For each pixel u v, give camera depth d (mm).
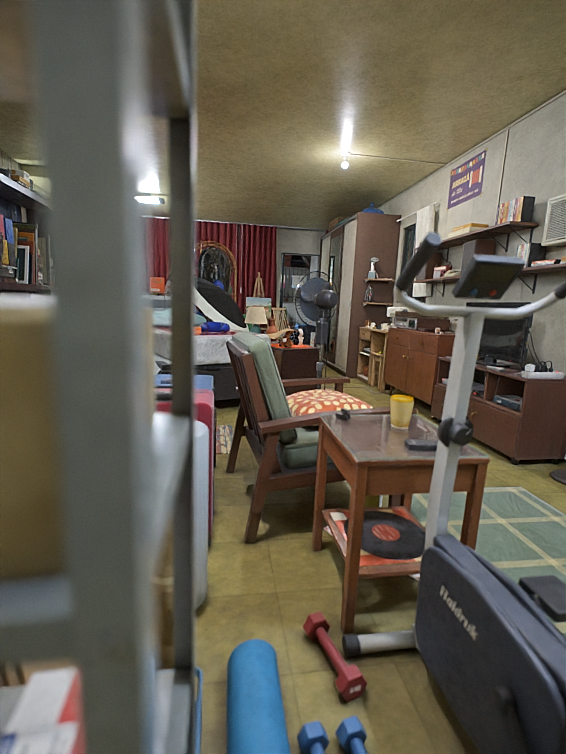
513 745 660
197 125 3434
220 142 3776
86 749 175
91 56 126
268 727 802
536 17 2031
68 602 172
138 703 174
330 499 1985
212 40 2314
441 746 876
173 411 471
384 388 4568
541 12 1997
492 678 743
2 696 491
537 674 639
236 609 1245
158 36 281
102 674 169
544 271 2719
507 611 750
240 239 7514
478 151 3583
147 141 3825
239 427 2207
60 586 181
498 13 2015
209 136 3651
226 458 2454
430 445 1143
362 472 1073
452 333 3657
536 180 2911
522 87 2660
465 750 870
